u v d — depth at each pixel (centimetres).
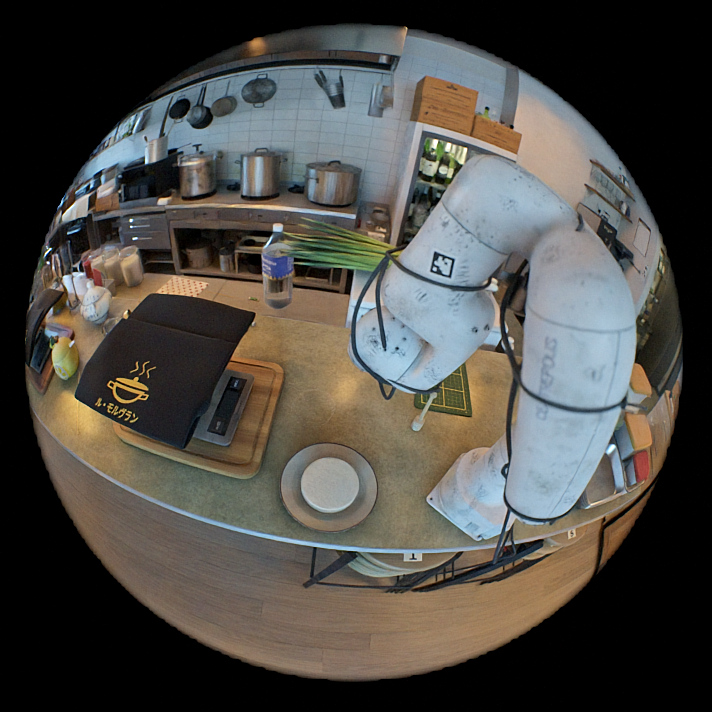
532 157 158.4
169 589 82.6
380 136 191.5
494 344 79.8
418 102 135.6
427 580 110.5
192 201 185.2
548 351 13.9
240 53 83.5
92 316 57.1
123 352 41.0
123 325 44.6
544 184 17.4
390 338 33.8
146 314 48.2
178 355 43.2
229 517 39.6
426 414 59.3
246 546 112.5
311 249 74.6
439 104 124.1
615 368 11.5
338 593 103.1
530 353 15.4
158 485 40.0
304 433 52.8
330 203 184.9
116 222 199.9
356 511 42.8
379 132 189.0
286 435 51.9
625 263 171.4
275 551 113.7
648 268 135.1
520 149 156.5
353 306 75.7
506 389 67.2
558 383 14.0
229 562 104.7
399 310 29.5
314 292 117.0
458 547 40.5
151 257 219.1
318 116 180.9
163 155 157.9
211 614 80.5
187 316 49.0
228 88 150.5
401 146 196.0
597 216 149.0
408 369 34.8
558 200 17.0
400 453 52.5
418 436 55.5
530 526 42.9
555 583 98.3
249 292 112.0
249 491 43.4
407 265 26.8
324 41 85.2
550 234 17.6
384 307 35.5
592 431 13.8
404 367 34.8
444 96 119.6
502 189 17.9
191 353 43.8
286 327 71.5
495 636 77.1
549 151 149.7
